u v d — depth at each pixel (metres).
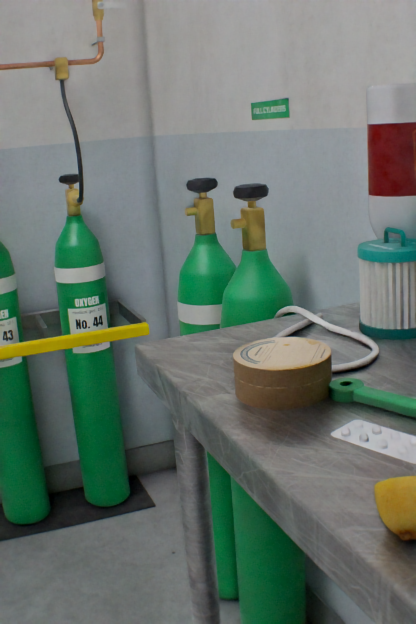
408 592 0.330
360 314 0.788
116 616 1.469
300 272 1.279
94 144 1.967
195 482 0.784
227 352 0.745
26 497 1.847
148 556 1.709
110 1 1.924
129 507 1.954
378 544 0.377
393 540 0.379
